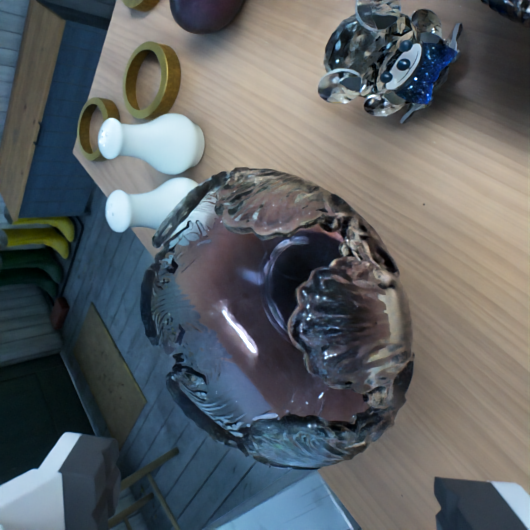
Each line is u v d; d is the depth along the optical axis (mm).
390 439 232
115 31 473
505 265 192
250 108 314
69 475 96
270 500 454
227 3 294
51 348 2585
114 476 108
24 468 2015
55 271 2604
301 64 280
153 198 319
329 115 263
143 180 425
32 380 2422
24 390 2354
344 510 392
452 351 209
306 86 276
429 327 217
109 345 2159
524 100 188
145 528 1874
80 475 95
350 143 252
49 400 2344
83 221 2419
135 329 1979
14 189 2057
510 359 191
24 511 89
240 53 323
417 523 221
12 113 2095
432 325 216
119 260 2100
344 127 255
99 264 2267
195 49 364
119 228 305
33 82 1867
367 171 244
